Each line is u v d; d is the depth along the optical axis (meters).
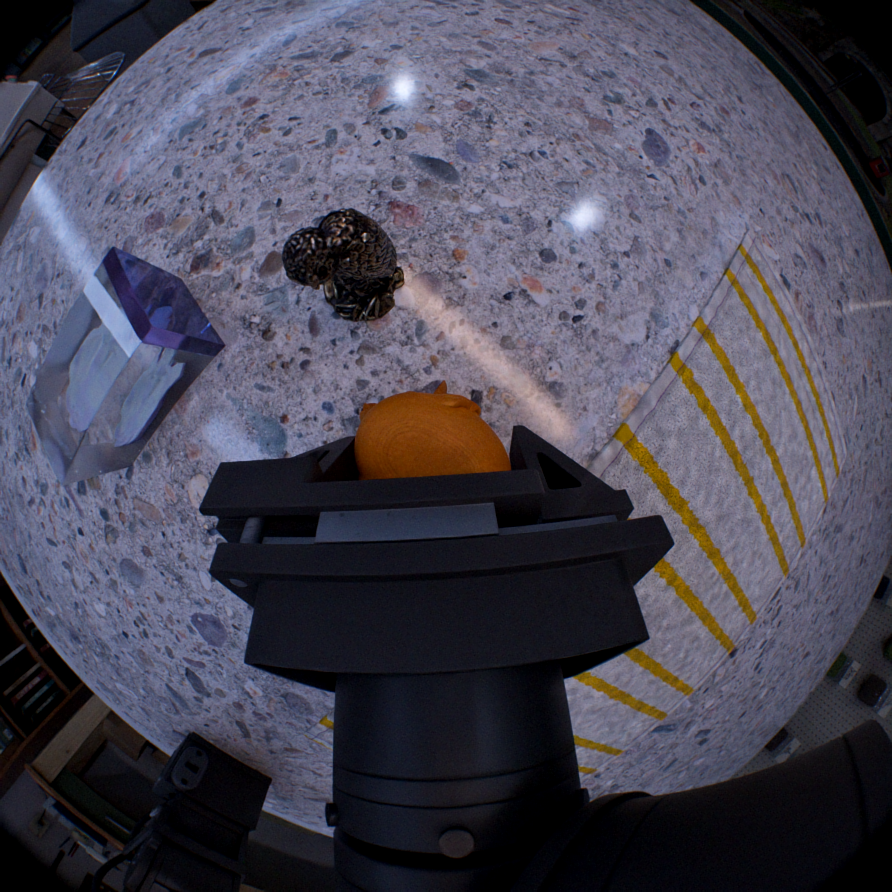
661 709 0.220
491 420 0.172
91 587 0.167
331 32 0.119
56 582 0.164
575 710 0.206
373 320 0.161
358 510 0.073
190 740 0.183
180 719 0.191
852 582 0.253
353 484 0.076
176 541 0.168
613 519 0.075
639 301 0.169
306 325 0.158
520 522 0.081
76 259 0.131
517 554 0.062
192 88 0.116
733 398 0.179
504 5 0.120
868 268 0.180
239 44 0.110
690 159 0.154
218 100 0.123
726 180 0.158
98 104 0.094
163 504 0.165
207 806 0.135
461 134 0.146
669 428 0.177
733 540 0.195
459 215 0.155
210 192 0.139
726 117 0.146
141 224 0.136
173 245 0.142
